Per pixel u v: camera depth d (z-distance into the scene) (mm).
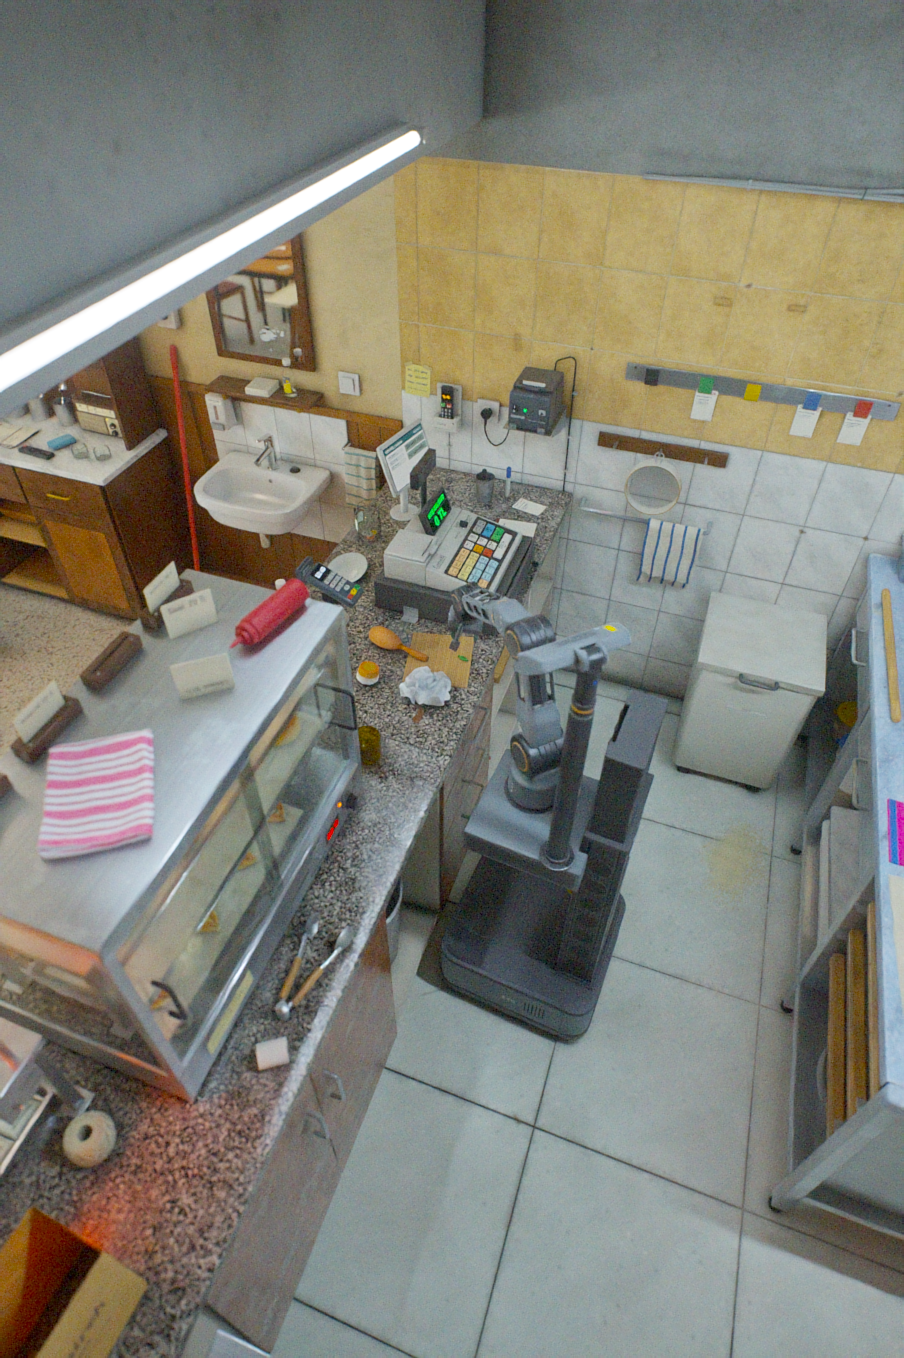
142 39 1107
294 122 1493
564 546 3304
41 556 4207
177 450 3704
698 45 2113
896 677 2370
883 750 2202
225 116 1307
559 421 2846
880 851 1972
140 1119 1528
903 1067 1609
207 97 1257
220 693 1483
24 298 1027
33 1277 1268
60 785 1309
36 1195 1439
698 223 2379
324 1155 1952
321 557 3834
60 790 1304
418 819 2022
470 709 2294
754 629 2960
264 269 2933
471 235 2626
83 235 1092
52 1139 1503
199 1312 1339
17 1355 1282
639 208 2407
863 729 2489
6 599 4122
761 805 3208
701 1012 2616
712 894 2923
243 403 3384
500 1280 2111
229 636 1596
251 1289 1640
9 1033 1361
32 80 964
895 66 2007
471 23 2150
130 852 1238
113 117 1092
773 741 2985
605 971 2457
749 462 2801
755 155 2225
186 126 1228
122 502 3480
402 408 3143
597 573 3335
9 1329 1247
